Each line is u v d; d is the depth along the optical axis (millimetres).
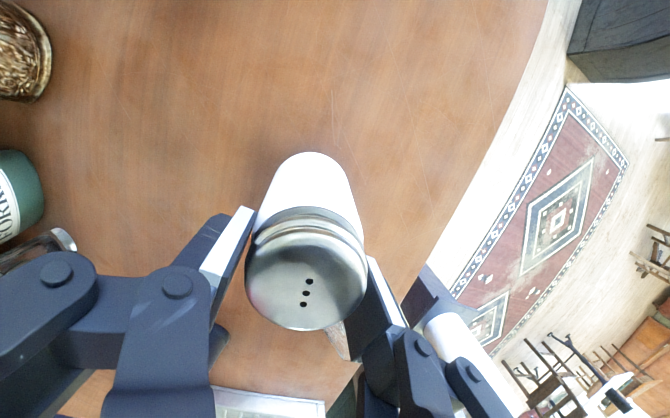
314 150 147
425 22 118
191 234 165
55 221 148
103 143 130
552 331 1834
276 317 61
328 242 53
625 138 1044
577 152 1066
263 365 240
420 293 495
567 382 1469
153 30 107
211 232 60
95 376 199
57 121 117
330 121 140
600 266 1527
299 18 114
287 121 137
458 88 136
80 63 105
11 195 103
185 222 160
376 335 61
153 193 149
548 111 966
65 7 86
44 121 115
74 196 142
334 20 115
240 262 179
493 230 1238
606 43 618
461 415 1895
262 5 109
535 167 1088
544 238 1306
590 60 753
